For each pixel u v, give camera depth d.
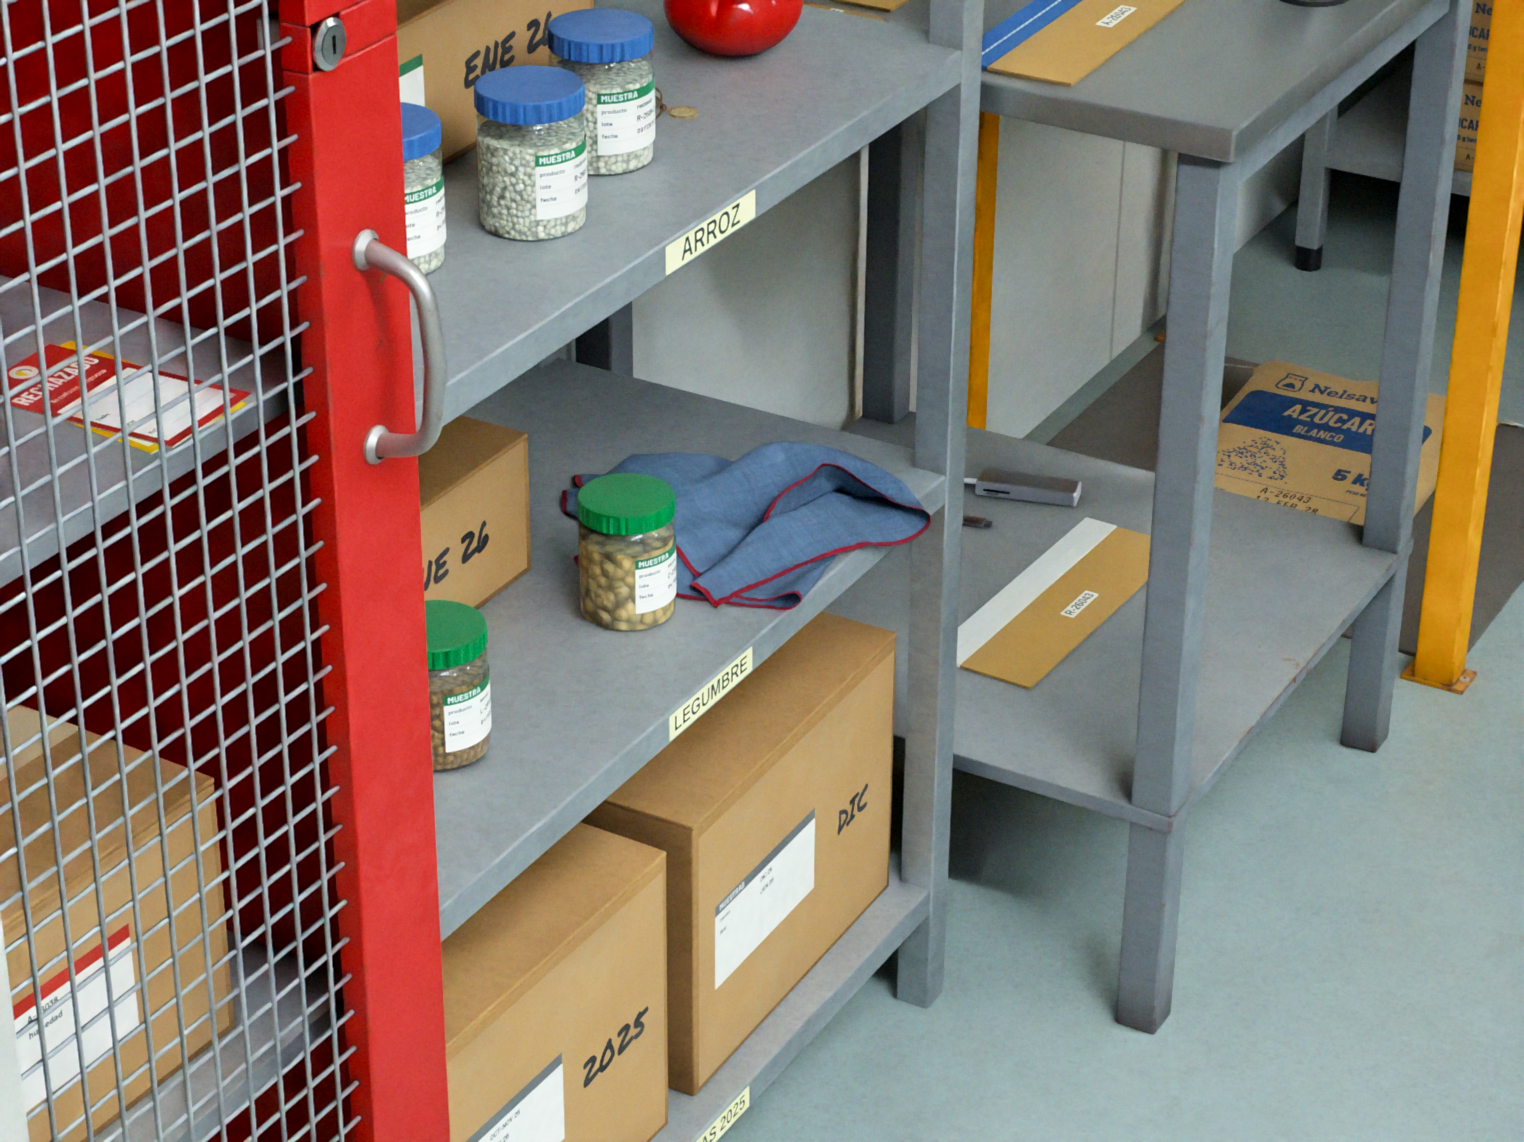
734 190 2.125
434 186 1.979
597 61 2.104
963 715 2.763
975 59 2.377
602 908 2.259
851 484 2.464
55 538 1.592
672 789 2.390
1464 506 3.131
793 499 2.449
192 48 1.708
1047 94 2.397
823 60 2.337
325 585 1.735
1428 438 3.545
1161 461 2.493
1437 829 3.010
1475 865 2.959
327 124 1.617
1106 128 2.383
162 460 1.582
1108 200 3.750
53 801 1.572
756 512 2.455
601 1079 2.322
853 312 3.240
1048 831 3.002
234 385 1.727
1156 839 2.645
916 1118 2.636
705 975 2.427
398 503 1.759
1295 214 4.276
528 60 2.215
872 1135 2.617
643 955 2.329
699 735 2.456
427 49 2.103
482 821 2.096
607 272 2.009
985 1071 2.690
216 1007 1.744
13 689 1.996
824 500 2.454
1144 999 2.721
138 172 1.511
